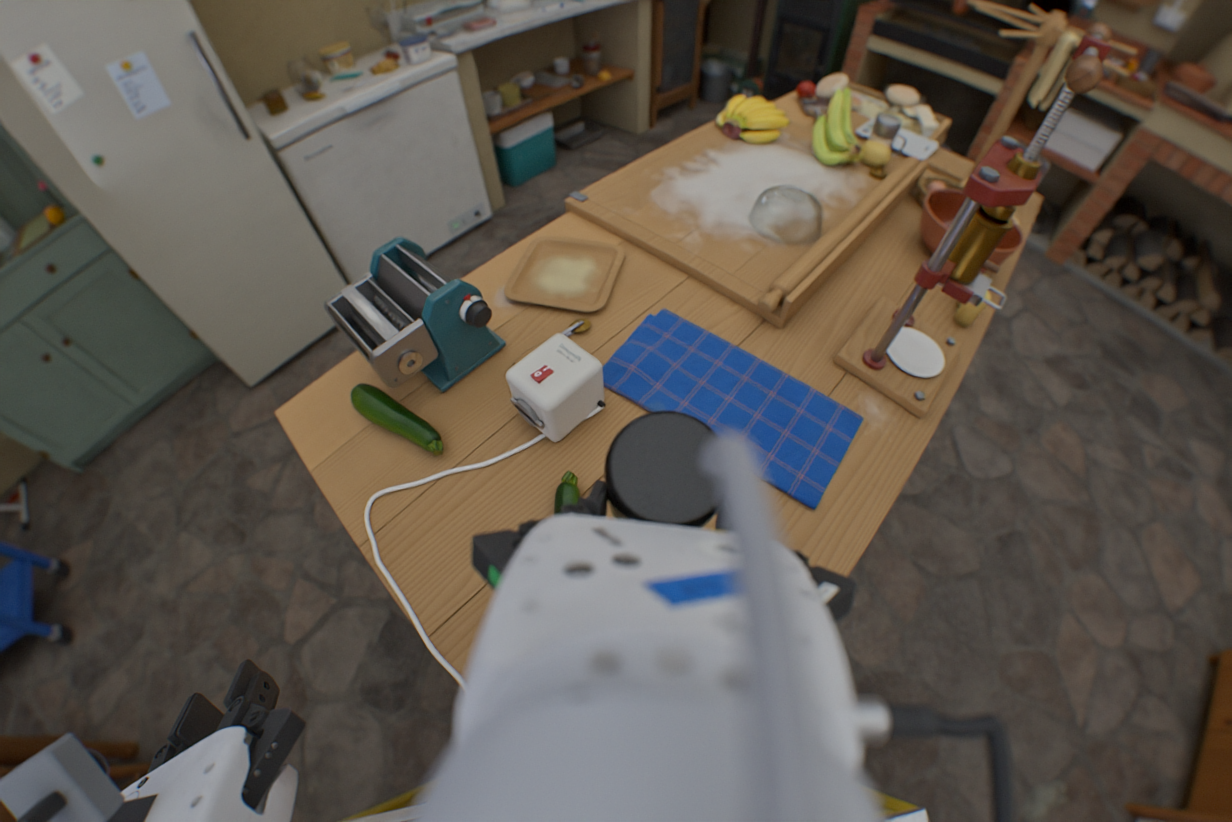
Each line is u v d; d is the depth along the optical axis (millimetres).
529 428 698
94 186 987
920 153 1091
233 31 1413
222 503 1537
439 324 642
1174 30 1321
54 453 1495
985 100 2157
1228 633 1010
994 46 1903
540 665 80
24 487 1598
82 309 1351
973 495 1393
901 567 1291
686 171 1032
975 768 971
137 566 1404
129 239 1138
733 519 57
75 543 1459
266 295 1608
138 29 850
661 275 865
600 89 2729
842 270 856
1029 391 1599
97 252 1294
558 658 80
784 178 1005
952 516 1361
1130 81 1322
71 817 108
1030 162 409
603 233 946
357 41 1782
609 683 79
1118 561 1206
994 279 835
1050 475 1401
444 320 645
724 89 2954
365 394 684
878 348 674
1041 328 1777
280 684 1197
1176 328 1700
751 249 864
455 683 1201
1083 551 1243
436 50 1725
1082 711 993
